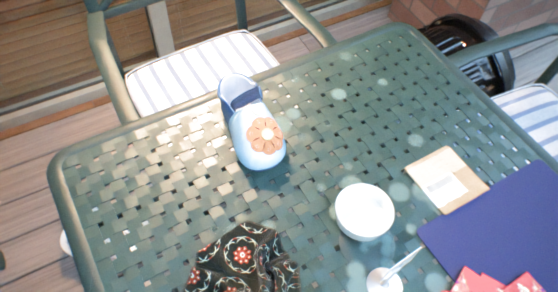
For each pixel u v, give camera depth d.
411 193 0.842
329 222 0.800
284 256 0.738
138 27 1.891
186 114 0.923
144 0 1.242
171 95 1.273
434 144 0.909
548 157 0.903
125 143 0.876
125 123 0.987
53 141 1.728
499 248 0.782
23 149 1.702
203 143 0.885
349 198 0.819
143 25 1.899
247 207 0.811
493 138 0.925
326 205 0.820
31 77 1.819
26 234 1.512
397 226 0.802
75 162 0.847
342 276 0.746
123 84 1.043
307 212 0.809
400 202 0.829
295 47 2.084
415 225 0.806
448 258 0.767
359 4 2.243
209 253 0.741
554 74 1.369
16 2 1.561
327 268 0.753
